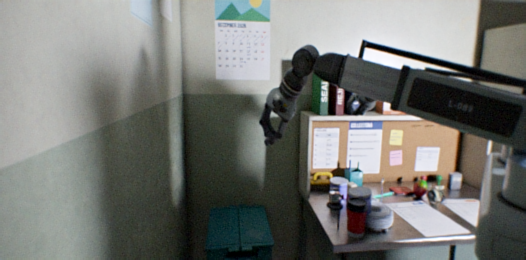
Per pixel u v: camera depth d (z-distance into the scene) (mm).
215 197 1682
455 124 586
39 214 412
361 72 652
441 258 1196
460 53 1732
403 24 1661
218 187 1674
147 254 913
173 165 1306
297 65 714
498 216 534
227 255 1244
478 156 1669
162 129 1113
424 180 1627
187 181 1646
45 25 428
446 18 1688
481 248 546
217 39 1546
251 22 1554
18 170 373
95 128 579
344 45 1638
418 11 1661
